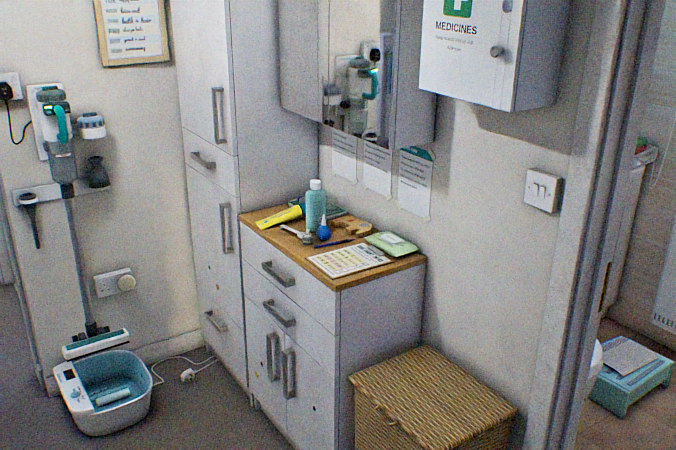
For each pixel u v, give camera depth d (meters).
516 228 1.609
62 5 2.164
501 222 1.648
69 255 2.474
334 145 2.233
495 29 1.336
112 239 2.551
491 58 1.363
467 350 1.876
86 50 2.255
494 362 1.789
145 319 2.761
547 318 1.568
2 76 2.105
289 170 2.288
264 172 2.231
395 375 1.839
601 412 2.573
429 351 1.951
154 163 2.542
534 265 1.587
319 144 2.320
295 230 2.066
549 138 1.464
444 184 1.800
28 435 2.417
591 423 2.512
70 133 2.192
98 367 2.675
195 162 2.454
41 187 2.316
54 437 2.408
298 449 2.328
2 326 3.106
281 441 2.402
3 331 3.066
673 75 2.702
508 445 1.817
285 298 2.052
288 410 2.236
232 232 2.294
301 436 2.190
